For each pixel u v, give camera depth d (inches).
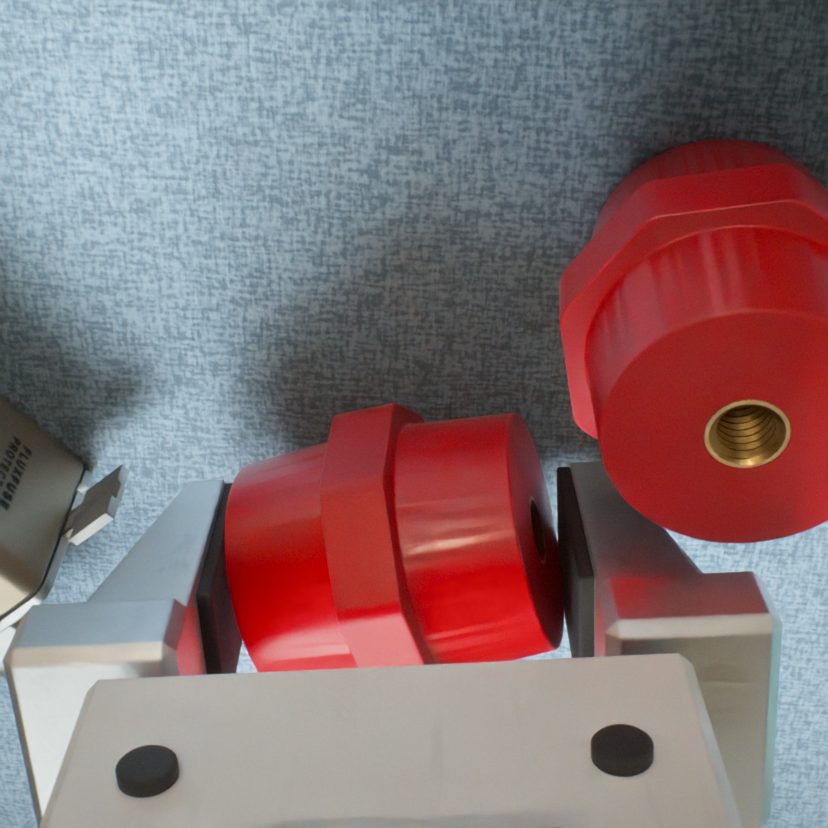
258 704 5.68
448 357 7.90
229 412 8.26
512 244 7.43
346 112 7.05
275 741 5.45
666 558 6.87
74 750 5.47
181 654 6.33
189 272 7.69
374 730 5.48
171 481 8.61
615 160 7.09
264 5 6.75
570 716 5.49
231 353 8.00
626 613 6.19
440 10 6.70
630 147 7.04
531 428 8.15
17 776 10.48
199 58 6.94
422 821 4.99
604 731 5.28
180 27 6.85
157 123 7.17
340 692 5.72
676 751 5.26
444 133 7.08
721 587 6.33
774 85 6.79
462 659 7.27
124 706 5.71
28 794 10.60
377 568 6.94
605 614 6.26
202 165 7.29
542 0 6.63
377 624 6.96
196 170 7.31
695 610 6.18
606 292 6.41
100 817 5.11
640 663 5.78
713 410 6.02
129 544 8.96
